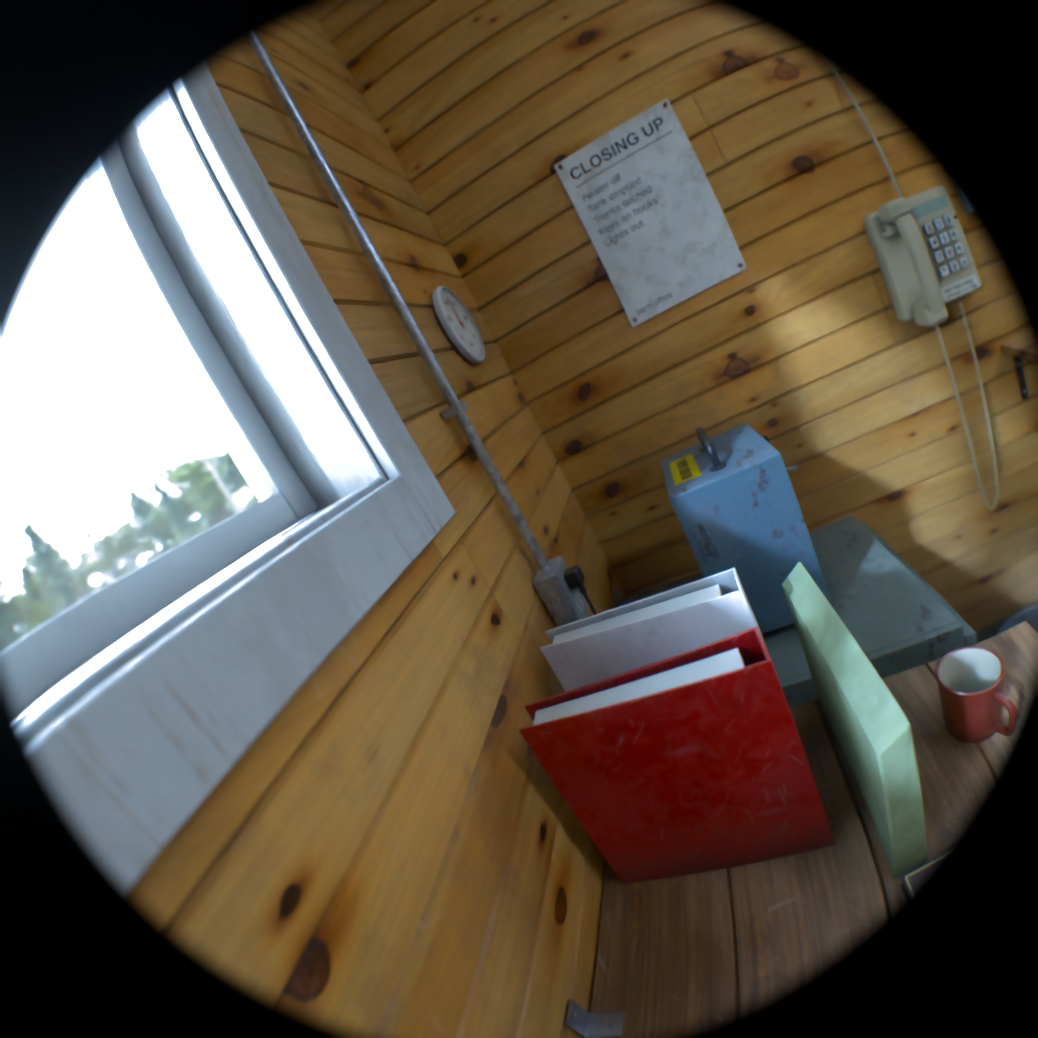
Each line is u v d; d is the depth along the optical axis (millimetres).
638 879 573
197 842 234
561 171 1005
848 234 926
